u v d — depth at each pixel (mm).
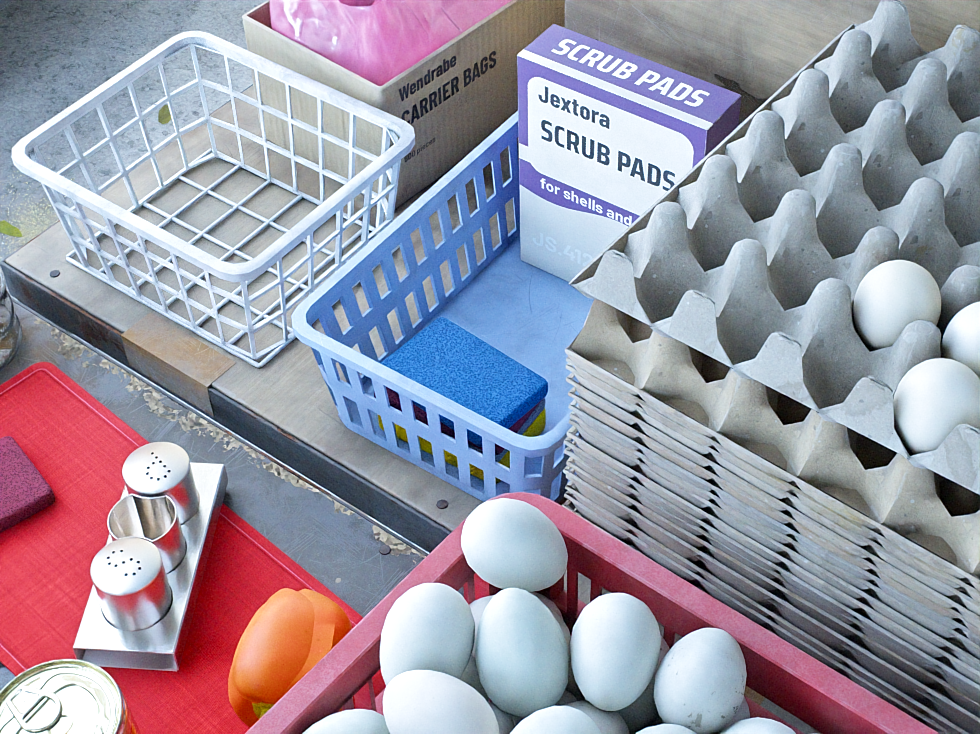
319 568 1028
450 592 790
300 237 1093
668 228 826
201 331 1176
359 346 1118
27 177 2742
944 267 851
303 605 919
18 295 1260
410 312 1191
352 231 1257
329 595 1010
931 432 735
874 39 969
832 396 802
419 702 741
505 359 1071
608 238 1145
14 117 2862
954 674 816
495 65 1284
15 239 2630
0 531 1048
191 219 1272
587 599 1006
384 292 1207
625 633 774
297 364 1156
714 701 759
